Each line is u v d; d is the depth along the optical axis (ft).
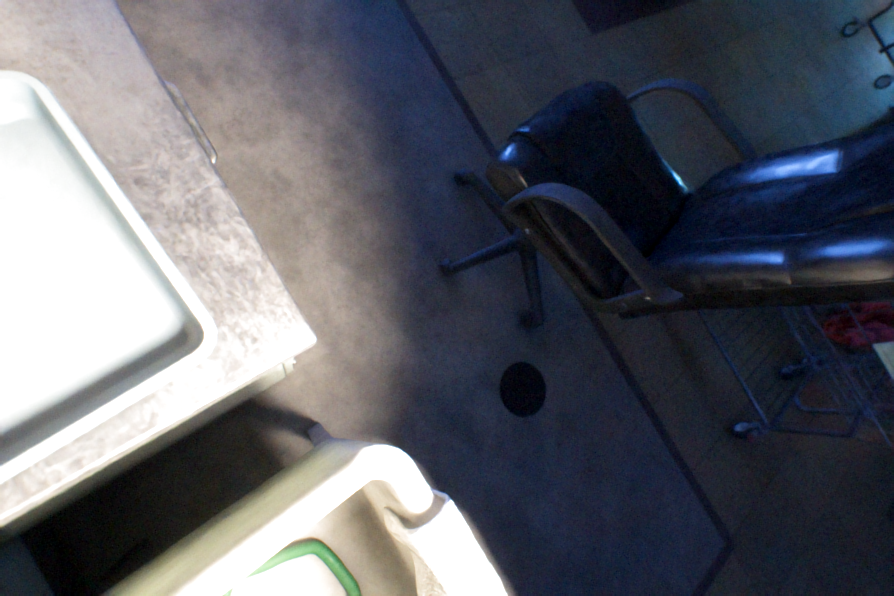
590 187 3.565
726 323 6.217
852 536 6.145
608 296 3.366
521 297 5.023
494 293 4.901
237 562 1.114
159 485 3.369
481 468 4.362
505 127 5.543
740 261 2.458
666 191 3.818
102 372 1.043
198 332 1.120
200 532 1.781
